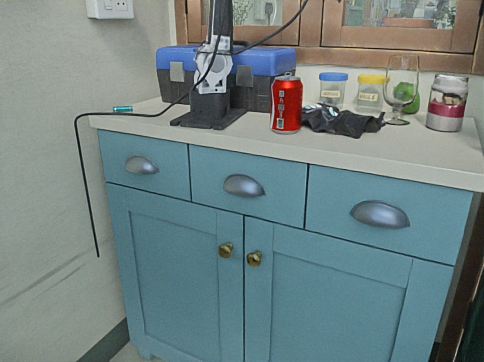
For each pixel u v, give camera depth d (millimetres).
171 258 999
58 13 867
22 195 871
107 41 1015
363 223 704
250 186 773
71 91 943
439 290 680
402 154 661
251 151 753
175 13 1196
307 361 902
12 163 835
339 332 828
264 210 798
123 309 1273
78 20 921
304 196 742
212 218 874
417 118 905
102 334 1199
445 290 675
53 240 972
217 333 1018
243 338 968
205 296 989
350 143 720
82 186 1028
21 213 876
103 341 1207
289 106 746
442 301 685
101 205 1102
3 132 803
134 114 919
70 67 927
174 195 904
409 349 752
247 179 782
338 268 763
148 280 1077
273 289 873
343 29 986
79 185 1018
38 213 918
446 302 1121
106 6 931
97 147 1051
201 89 830
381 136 763
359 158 657
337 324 823
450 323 1129
